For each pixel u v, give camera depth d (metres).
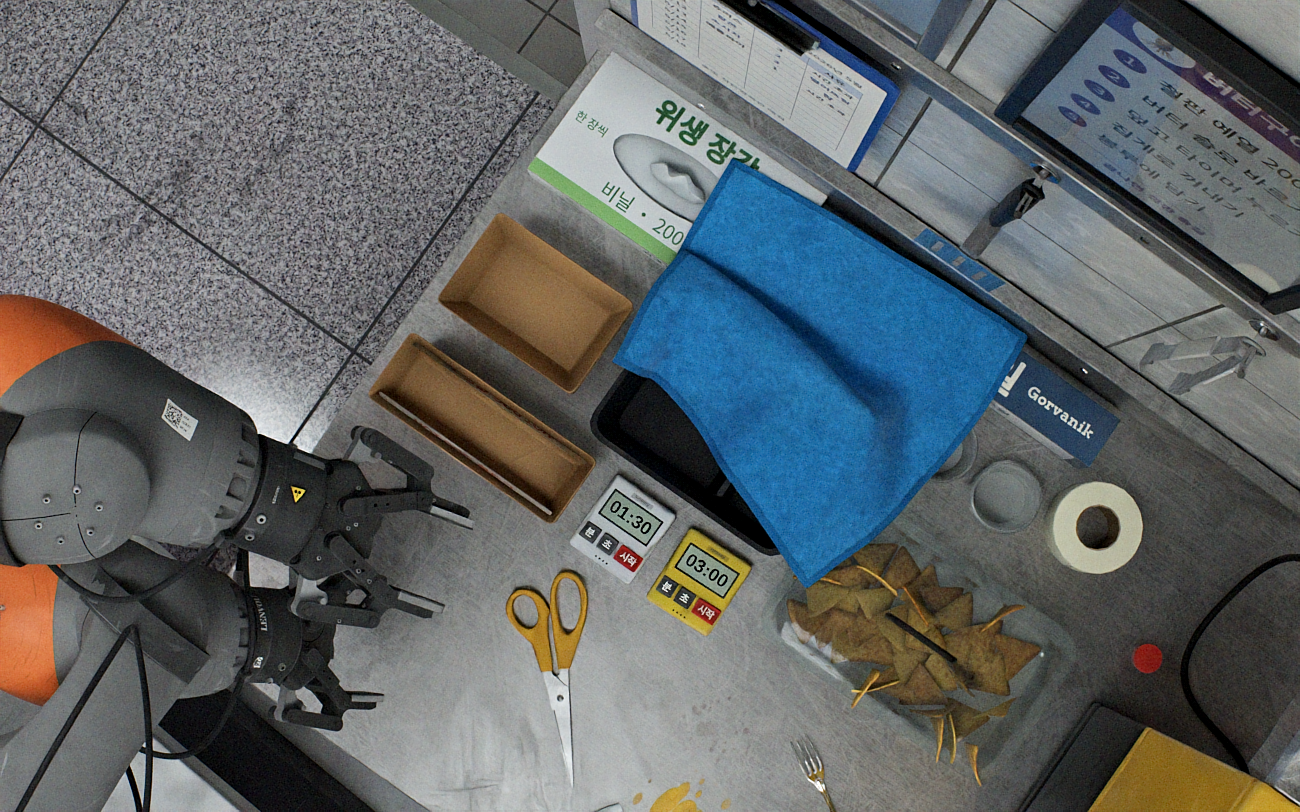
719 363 1.579
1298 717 1.617
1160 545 1.625
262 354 2.538
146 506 1.027
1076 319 1.520
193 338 2.539
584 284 1.602
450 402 1.611
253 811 1.652
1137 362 1.516
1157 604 1.623
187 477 1.062
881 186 1.537
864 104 1.233
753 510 1.555
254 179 2.551
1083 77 0.943
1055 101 1.011
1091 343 1.544
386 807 2.288
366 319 2.540
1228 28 0.791
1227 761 1.615
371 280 2.543
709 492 1.574
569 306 1.616
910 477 1.588
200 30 2.562
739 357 1.568
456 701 1.620
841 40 1.212
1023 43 0.989
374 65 2.558
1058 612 1.623
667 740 1.618
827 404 1.550
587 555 1.611
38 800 1.106
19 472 0.972
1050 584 1.624
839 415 1.549
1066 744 1.593
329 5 2.563
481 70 2.558
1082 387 1.633
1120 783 1.382
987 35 1.015
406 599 1.197
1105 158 1.037
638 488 1.616
